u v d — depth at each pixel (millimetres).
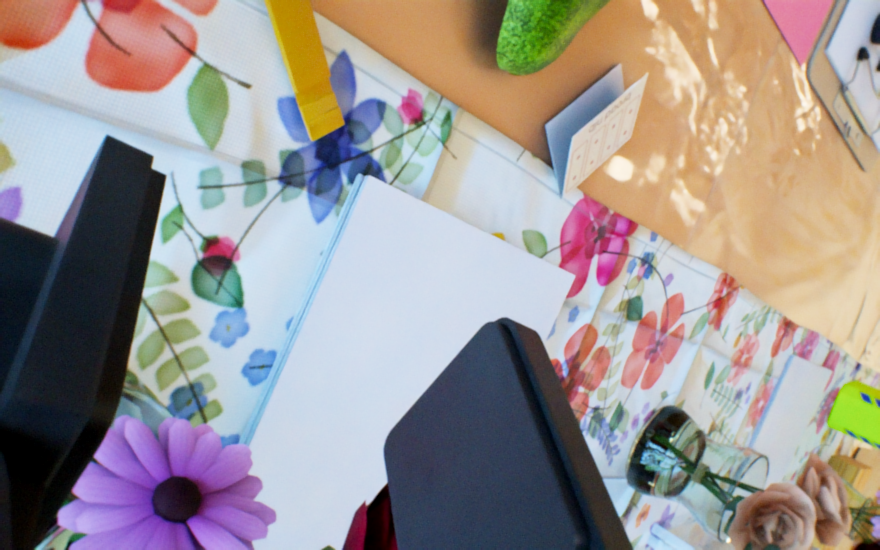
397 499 106
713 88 465
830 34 553
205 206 250
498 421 94
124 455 152
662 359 546
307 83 257
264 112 253
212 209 253
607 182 418
